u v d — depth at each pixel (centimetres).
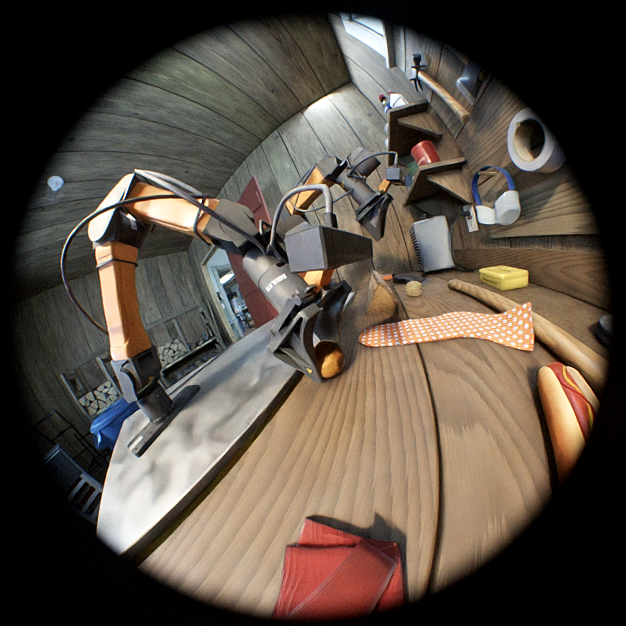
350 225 87.0
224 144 64.2
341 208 84.2
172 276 190.6
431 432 7.2
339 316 20.0
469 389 8.0
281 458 9.8
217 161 79.3
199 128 38.2
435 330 18.3
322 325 22.1
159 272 169.3
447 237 38.7
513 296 12.5
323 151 67.4
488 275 20.0
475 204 23.0
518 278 12.1
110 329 10.4
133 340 13.1
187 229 14.0
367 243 13.5
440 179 26.3
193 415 17.0
